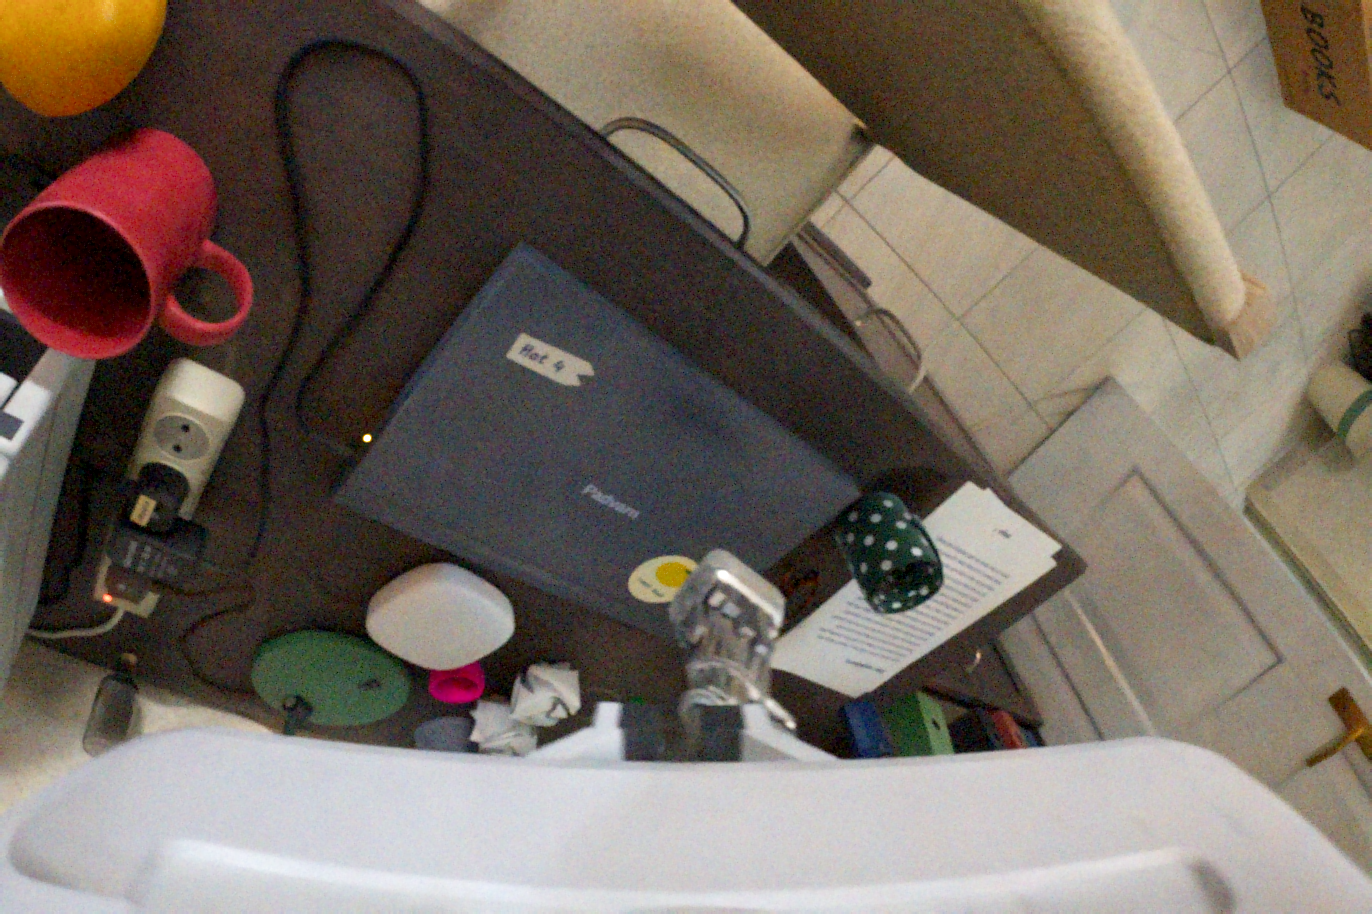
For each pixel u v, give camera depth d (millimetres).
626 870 85
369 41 301
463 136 345
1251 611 1236
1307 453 2113
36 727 490
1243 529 1298
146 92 282
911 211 1265
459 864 84
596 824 96
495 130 347
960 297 1424
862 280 1273
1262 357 1776
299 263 369
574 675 670
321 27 290
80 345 275
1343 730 1011
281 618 563
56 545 454
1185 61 1122
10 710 478
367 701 631
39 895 51
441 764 110
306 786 98
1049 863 83
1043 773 108
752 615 248
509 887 81
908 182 1222
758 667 219
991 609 798
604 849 90
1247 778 98
